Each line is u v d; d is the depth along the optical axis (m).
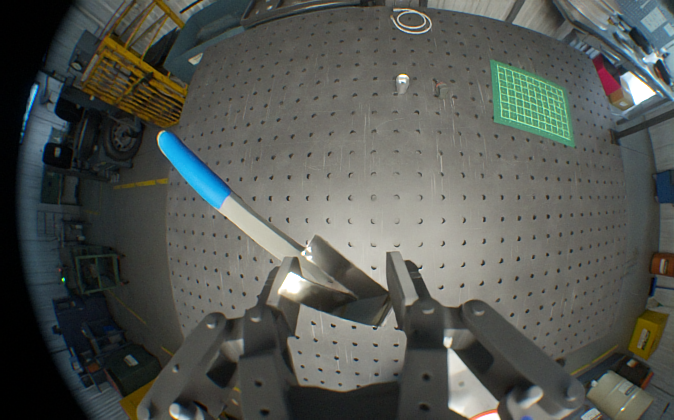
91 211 1.356
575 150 0.484
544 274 0.463
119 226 1.335
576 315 0.442
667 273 0.919
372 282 0.100
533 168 0.479
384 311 0.107
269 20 0.608
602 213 0.467
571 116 0.493
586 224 0.465
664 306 0.857
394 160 0.481
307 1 0.555
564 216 0.468
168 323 1.248
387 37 0.512
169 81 0.844
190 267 0.460
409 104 0.493
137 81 0.610
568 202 0.471
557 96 0.495
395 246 0.471
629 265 1.275
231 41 0.526
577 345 0.430
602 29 0.516
